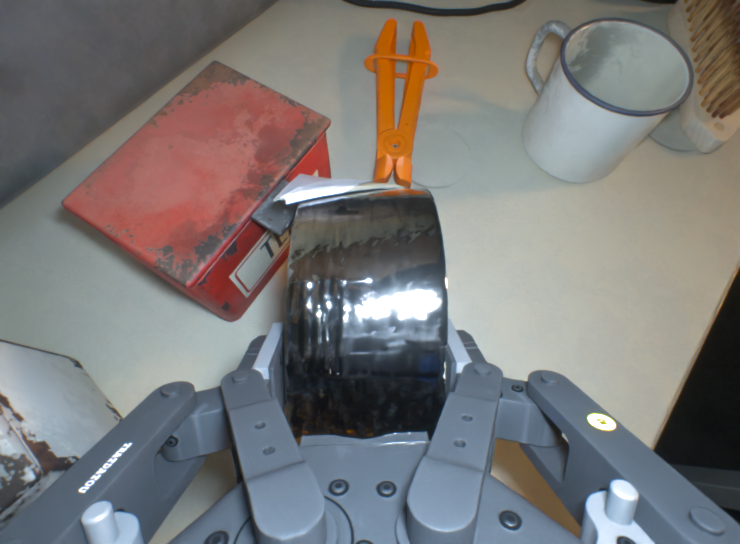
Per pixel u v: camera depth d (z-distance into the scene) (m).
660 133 0.339
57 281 0.275
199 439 0.116
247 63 0.354
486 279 0.286
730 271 0.294
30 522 0.076
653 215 0.310
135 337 0.263
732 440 1.081
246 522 0.076
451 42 0.371
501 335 0.271
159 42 0.314
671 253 0.298
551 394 0.112
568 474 0.103
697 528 0.074
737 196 0.318
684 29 0.362
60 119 0.290
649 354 0.269
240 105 0.232
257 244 0.232
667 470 0.086
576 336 0.272
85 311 0.268
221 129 0.225
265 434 0.091
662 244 0.300
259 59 0.356
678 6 0.373
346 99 0.342
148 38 0.306
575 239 0.300
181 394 0.114
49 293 0.272
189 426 0.113
